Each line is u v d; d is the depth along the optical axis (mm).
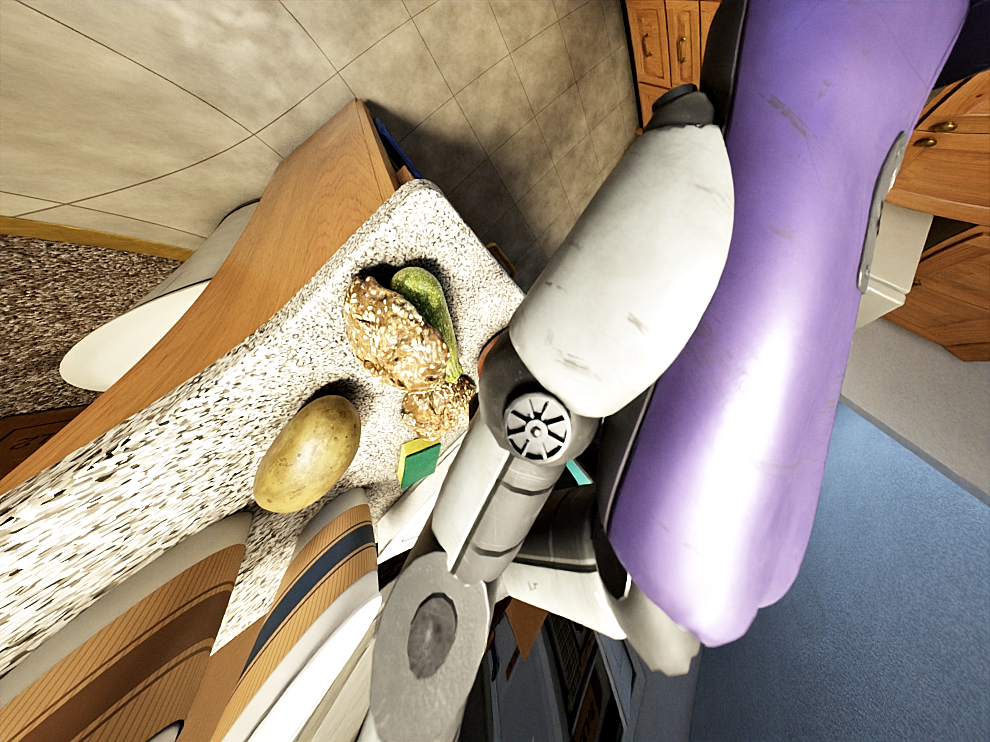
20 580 180
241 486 225
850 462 1916
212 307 302
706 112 70
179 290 445
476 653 58
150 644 193
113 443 177
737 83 63
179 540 216
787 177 50
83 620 201
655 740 2411
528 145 1411
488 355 75
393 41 831
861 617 1499
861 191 51
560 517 72
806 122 50
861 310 1075
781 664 1787
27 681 191
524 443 59
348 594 254
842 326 56
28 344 642
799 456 51
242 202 700
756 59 60
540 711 2632
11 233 575
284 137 714
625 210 63
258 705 225
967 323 1190
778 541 51
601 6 1356
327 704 769
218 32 581
